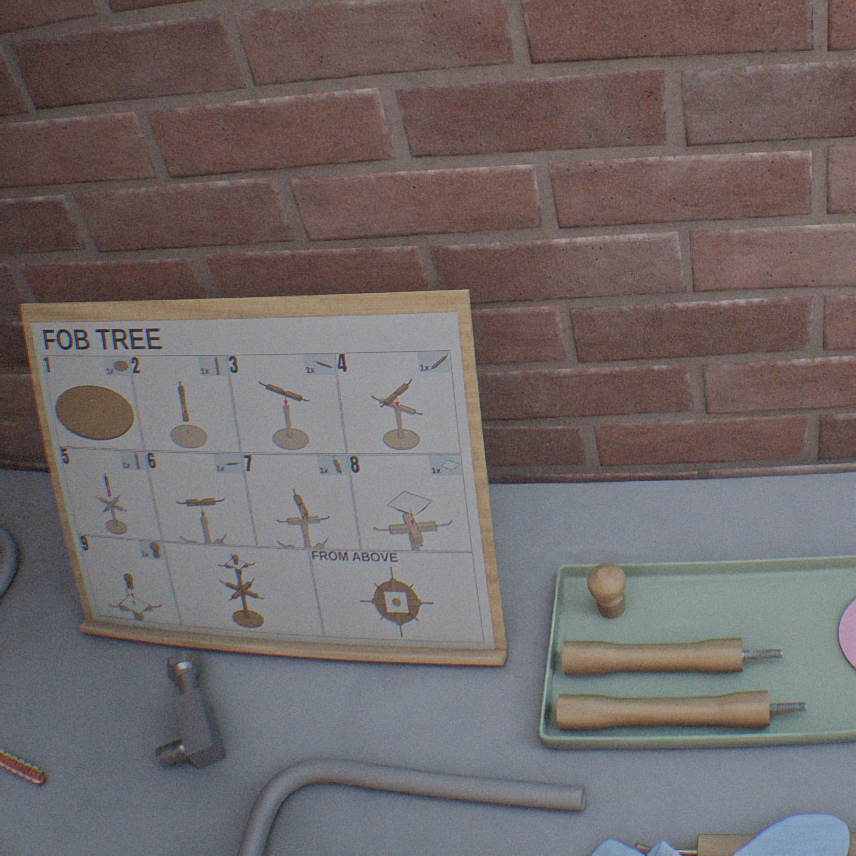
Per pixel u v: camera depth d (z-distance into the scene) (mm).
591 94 725
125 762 691
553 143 750
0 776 650
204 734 696
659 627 805
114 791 665
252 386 763
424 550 776
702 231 799
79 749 695
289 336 756
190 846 632
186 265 824
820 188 775
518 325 859
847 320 853
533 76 718
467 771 703
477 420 760
